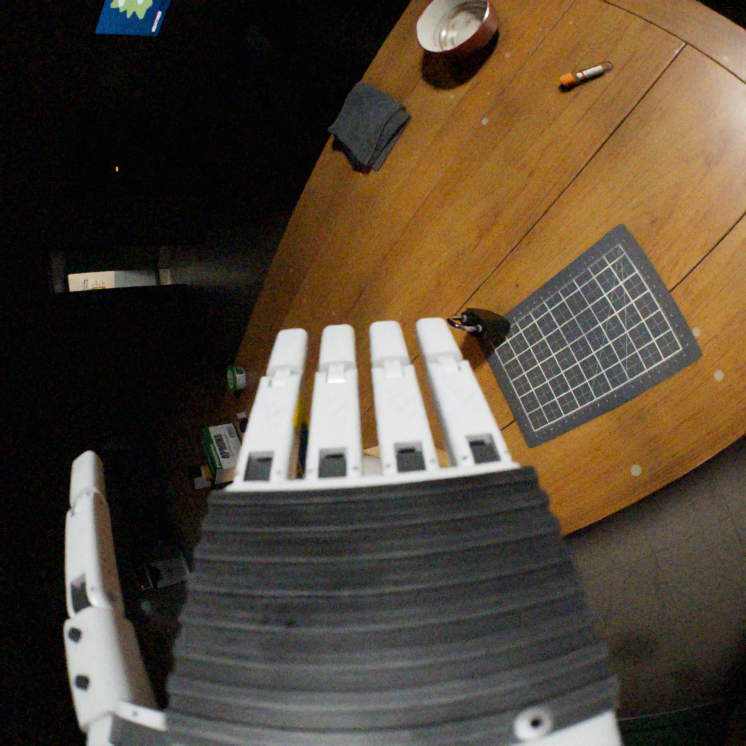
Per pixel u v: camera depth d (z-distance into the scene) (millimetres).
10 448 2816
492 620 51
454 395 115
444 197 545
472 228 516
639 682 837
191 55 2305
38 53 1343
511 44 383
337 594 56
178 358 4736
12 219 2489
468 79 459
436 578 57
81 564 74
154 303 4812
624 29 247
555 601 51
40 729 974
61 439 3277
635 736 649
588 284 393
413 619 51
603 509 400
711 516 741
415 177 584
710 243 264
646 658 842
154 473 3725
